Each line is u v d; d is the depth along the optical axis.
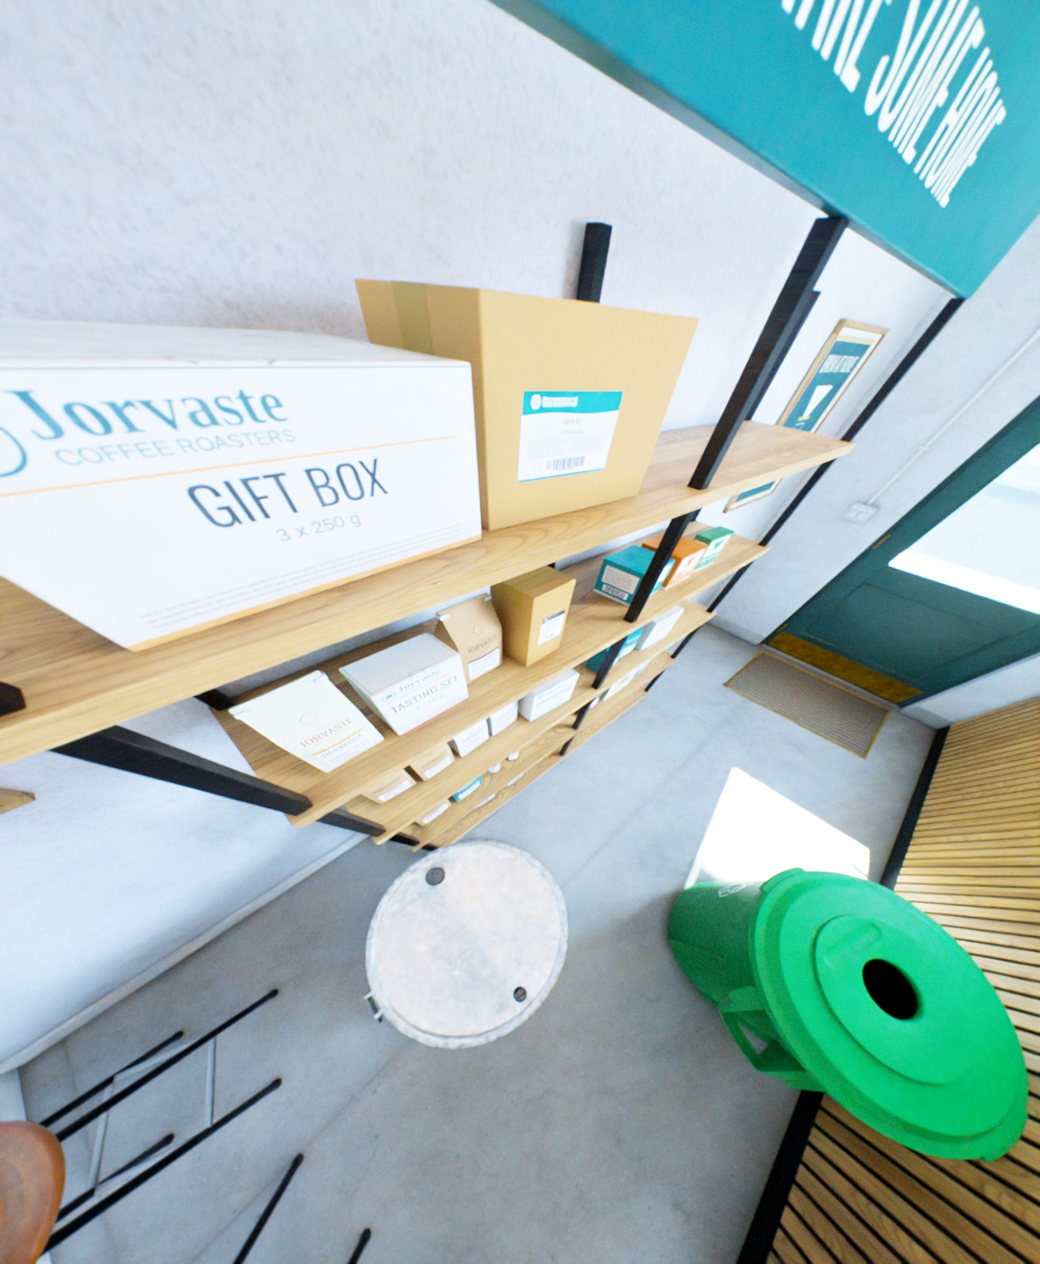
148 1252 0.870
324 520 0.247
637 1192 0.984
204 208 0.268
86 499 0.166
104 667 0.214
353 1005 1.199
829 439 0.902
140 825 0.681
